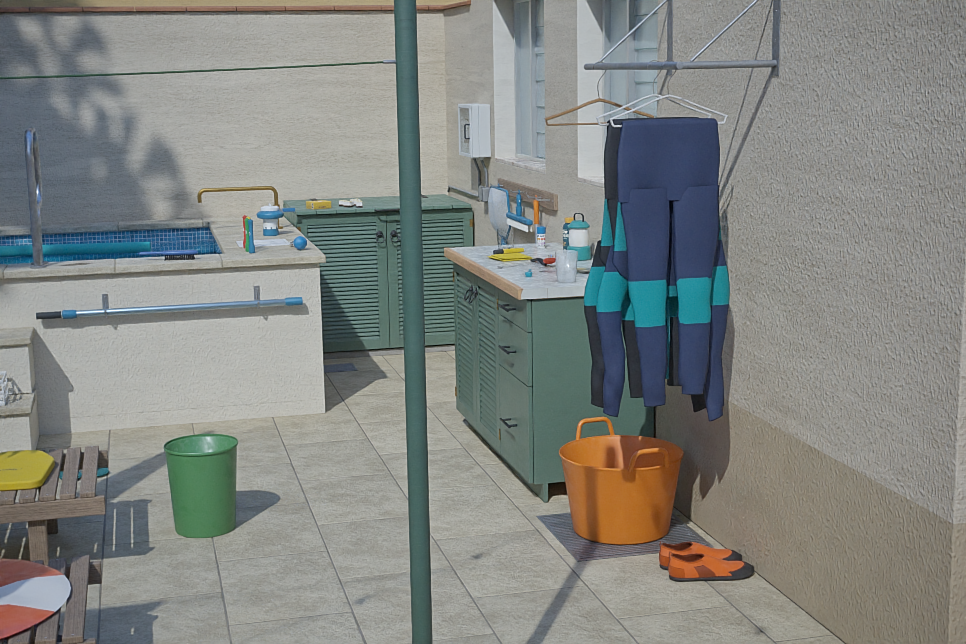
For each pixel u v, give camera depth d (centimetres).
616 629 431.7
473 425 644.5
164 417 689.8
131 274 673.9
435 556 498.6
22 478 482.2
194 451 540.4
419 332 300.0
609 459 538.9
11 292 661.8
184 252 682.1
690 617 440.0
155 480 597.9
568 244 630.8
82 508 476.0
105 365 678.4
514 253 631.2
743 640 421.9
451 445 644.0
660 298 447.0
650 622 436.6
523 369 552.4
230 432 674.7
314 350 702.4
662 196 443.4
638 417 560.9
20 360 643.1
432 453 631.5
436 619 441.9
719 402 465.8
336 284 831.8
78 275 667.9
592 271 461.1
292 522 539.0
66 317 663.9
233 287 686.9
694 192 445.3
